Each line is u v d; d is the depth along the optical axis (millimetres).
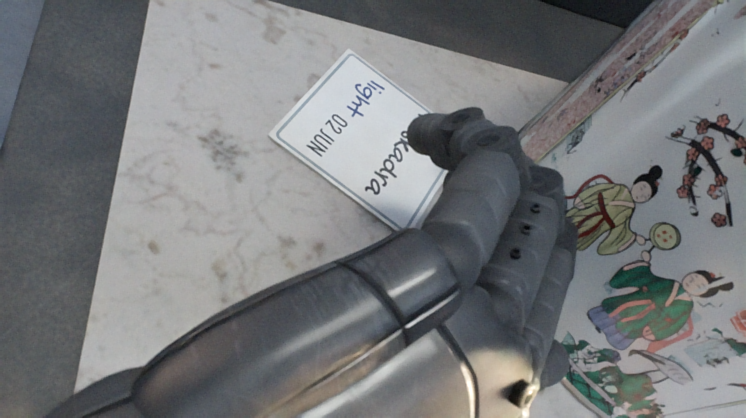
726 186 169
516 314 129
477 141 146
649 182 190
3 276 194
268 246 230
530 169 167
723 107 167
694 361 201
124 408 103
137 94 237
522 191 146
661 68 190
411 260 113
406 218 257
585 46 368
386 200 258
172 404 101
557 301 158
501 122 308
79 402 106
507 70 328
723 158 169
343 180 254
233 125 248
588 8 376
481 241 123
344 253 241
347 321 108
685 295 190
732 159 166
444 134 163
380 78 287
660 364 211
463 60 318
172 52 252
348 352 108
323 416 109
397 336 112
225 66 259
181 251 217
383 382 113
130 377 110
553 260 166
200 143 238
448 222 123
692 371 205
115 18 252
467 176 134
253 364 104
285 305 109
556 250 170
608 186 206
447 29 327
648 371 217
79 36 242
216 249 222
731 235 171
